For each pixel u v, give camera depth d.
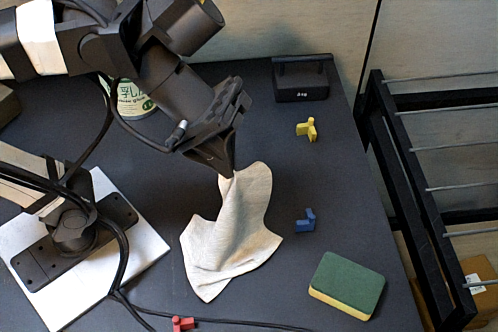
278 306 0.771
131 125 0.989
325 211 0.869
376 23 1.068
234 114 0.578
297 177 0.911
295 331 0.748
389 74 1.187
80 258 0.801
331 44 1.101
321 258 0.817
